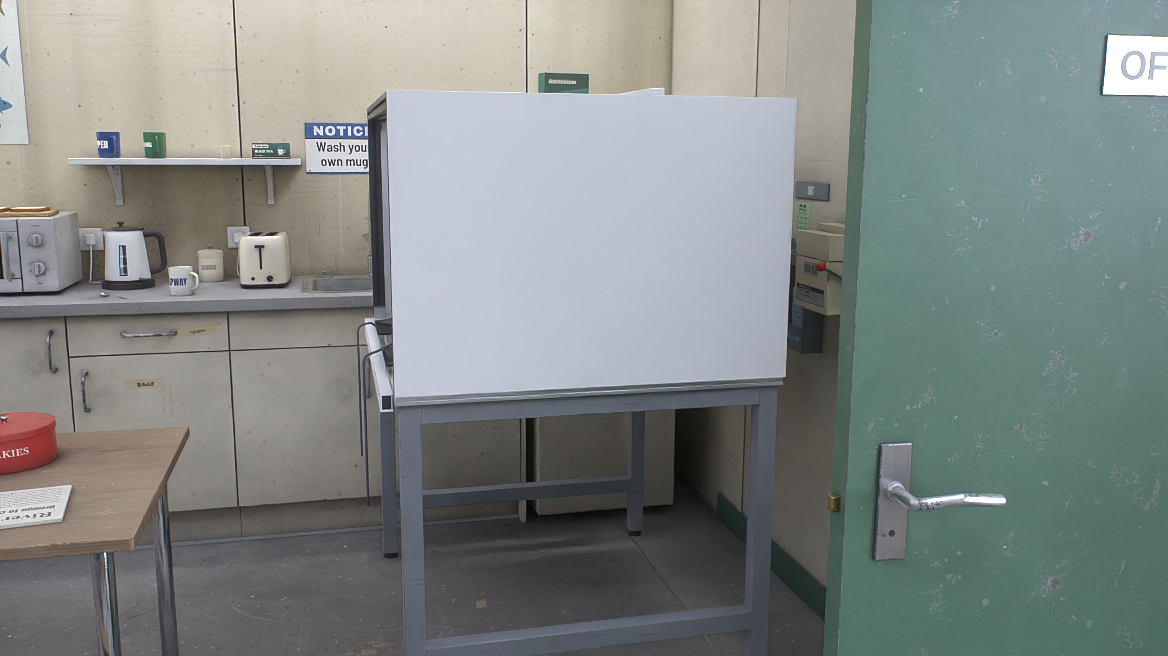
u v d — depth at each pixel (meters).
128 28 3.785
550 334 2.376
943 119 1.171
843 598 1.253
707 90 3.916
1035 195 1.213
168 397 3.486
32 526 1.848
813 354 3.123
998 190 1.202
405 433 2.347
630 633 2.579
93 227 3.872
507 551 3.609
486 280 2.316
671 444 3.927
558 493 3.654
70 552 1.777
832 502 1.243
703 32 3.936
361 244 4.129
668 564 3.505
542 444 3.798
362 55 4.005
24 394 3.372
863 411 1.214
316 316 3.562
